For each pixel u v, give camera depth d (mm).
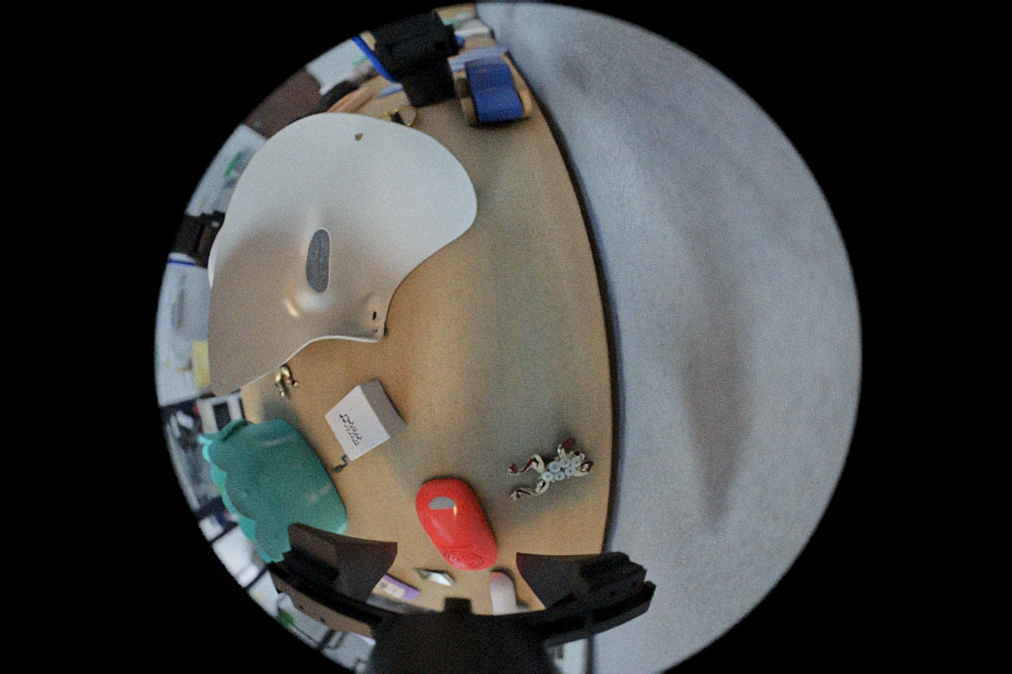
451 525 128
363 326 140
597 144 95
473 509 135
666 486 88
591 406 141
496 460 146
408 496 152
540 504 147
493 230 137
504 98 97
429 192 106
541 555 95
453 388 144
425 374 145
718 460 52
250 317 63
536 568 87
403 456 150
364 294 124
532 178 133
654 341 103
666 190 60
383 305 138
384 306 139
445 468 148
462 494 135
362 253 113
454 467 148
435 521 129
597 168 110
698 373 69
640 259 101
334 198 77
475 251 139
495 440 145
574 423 142
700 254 56
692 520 58
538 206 135
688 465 72
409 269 139
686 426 77
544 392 142
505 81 85
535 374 142
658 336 98
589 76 50
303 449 144
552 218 135
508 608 124
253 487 62
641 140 57
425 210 116
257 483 68
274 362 77
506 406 144
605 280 155
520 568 101
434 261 140
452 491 134
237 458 62
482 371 143
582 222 135
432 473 149
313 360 150
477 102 99
